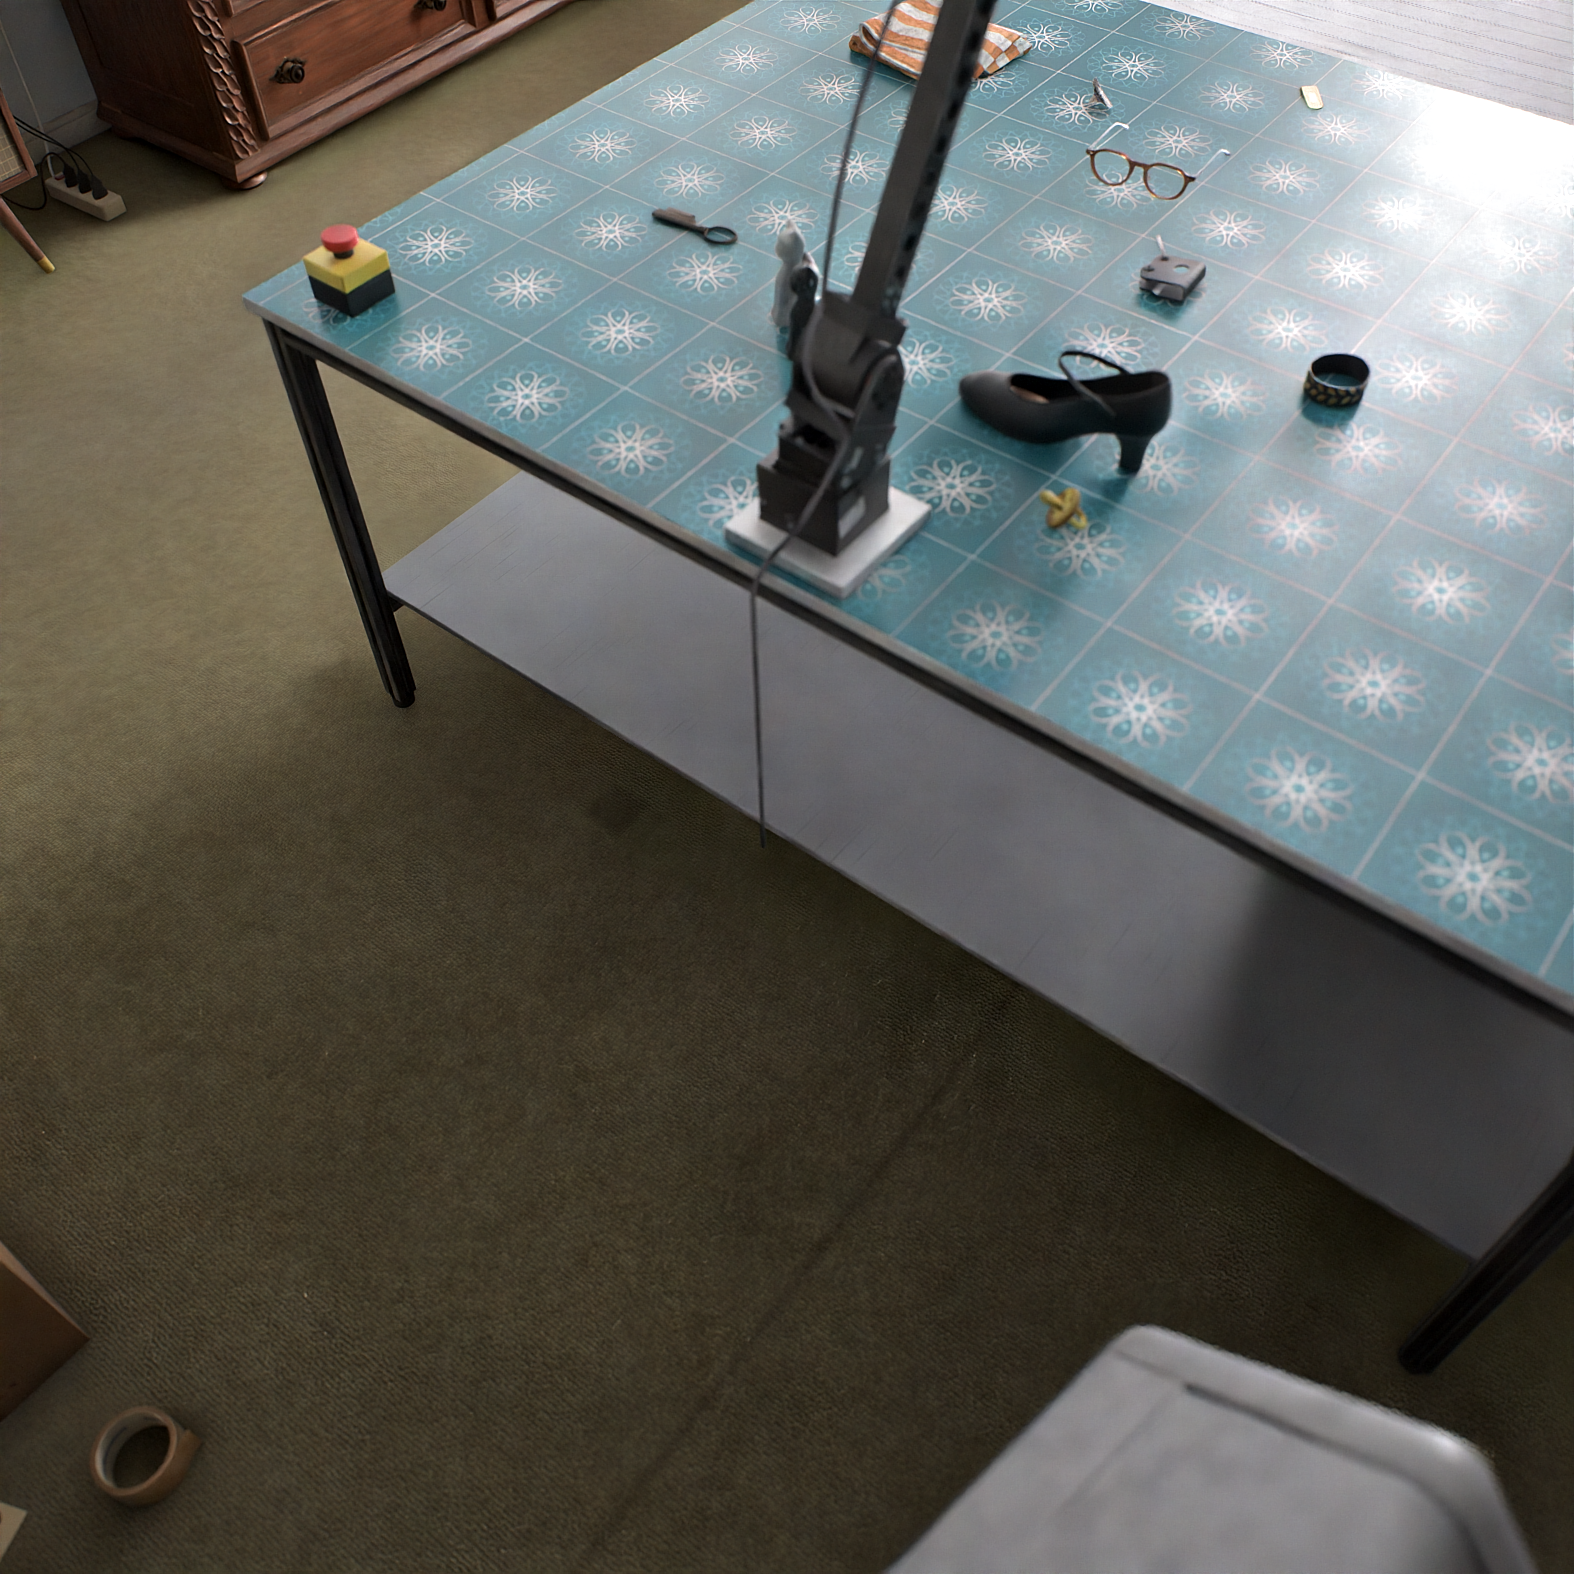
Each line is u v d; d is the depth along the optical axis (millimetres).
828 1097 1842
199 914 2034
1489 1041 1619
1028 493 1478
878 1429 1593
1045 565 1411
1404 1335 1646
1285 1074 1598
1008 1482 936
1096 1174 1772
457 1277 1706
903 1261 1709
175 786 2179
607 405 1581
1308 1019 1641
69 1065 1889
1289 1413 858
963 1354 1641
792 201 1837
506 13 3574
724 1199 1760
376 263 1680
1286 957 1692
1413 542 1423
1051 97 1994
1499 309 1664
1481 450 1508
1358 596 1377
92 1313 1687
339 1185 1780
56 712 2277
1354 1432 819
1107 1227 1730
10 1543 1536
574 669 2000
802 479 1363
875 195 1842
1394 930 1194
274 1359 1651
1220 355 1619
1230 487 1479
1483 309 1665
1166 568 1406
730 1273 1703
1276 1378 894
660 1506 1548
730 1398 1616
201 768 2200
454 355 1644
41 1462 1586
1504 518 1442
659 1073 1867
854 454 1335
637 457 1525
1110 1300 1676
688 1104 1839
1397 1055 1611
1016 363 1616
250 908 2039
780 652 2013
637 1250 1722
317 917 2027
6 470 2652
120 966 1982
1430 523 1439
